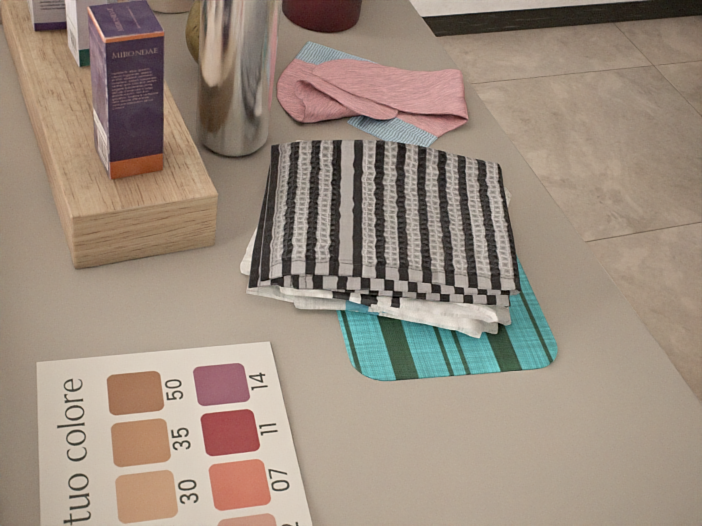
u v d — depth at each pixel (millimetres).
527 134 2419
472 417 635
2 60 829
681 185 2363
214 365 632
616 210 2259
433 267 675
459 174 746
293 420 613
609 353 693
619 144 2446
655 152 2444
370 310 677
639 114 2554
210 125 760
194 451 584
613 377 677
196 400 610
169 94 747
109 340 636
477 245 696
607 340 701
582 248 768
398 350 664
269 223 698
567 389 663
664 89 2658
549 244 765
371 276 662
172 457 579
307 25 927
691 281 2124
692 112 2598
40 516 541
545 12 2753
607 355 691
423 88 882
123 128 644
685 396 674
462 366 662
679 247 2199
